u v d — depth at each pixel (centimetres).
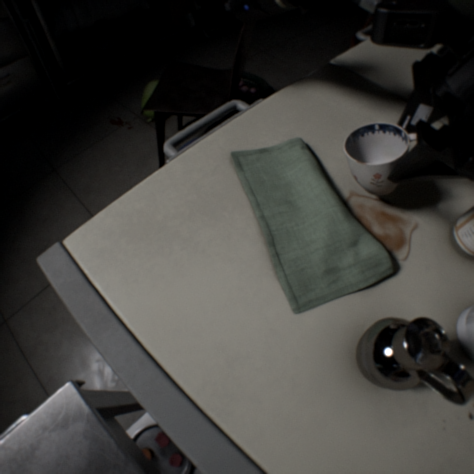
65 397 28.2
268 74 199.2
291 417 22.5
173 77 124.5
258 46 222.8
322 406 22.9
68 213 136.4
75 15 160.4
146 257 30.4
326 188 32.1
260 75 198.2
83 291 28.2
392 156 30.7
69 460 24.9
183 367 24.8
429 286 28.5
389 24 17.1
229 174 36.3
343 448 21.0
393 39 17.7
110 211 33.4
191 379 24.3
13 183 146.9
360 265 28.4
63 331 107.2
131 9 181.5
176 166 36.9
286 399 23.3
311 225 31.4
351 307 27.6
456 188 35.8
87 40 179.1
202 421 22.3
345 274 28.7
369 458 20.5
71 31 166.2
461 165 16.8
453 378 16.1
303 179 34.3
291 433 21.8
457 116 19.2
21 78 153.7
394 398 22.9
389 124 28.3
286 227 32.1
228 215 33.1
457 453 20.4
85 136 165.1
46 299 113.8
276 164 36.8
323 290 28.4
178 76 124.9
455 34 17.1
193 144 39.6
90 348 104.3
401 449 20.7
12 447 25.2
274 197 34.1
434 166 22.6
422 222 32.8
